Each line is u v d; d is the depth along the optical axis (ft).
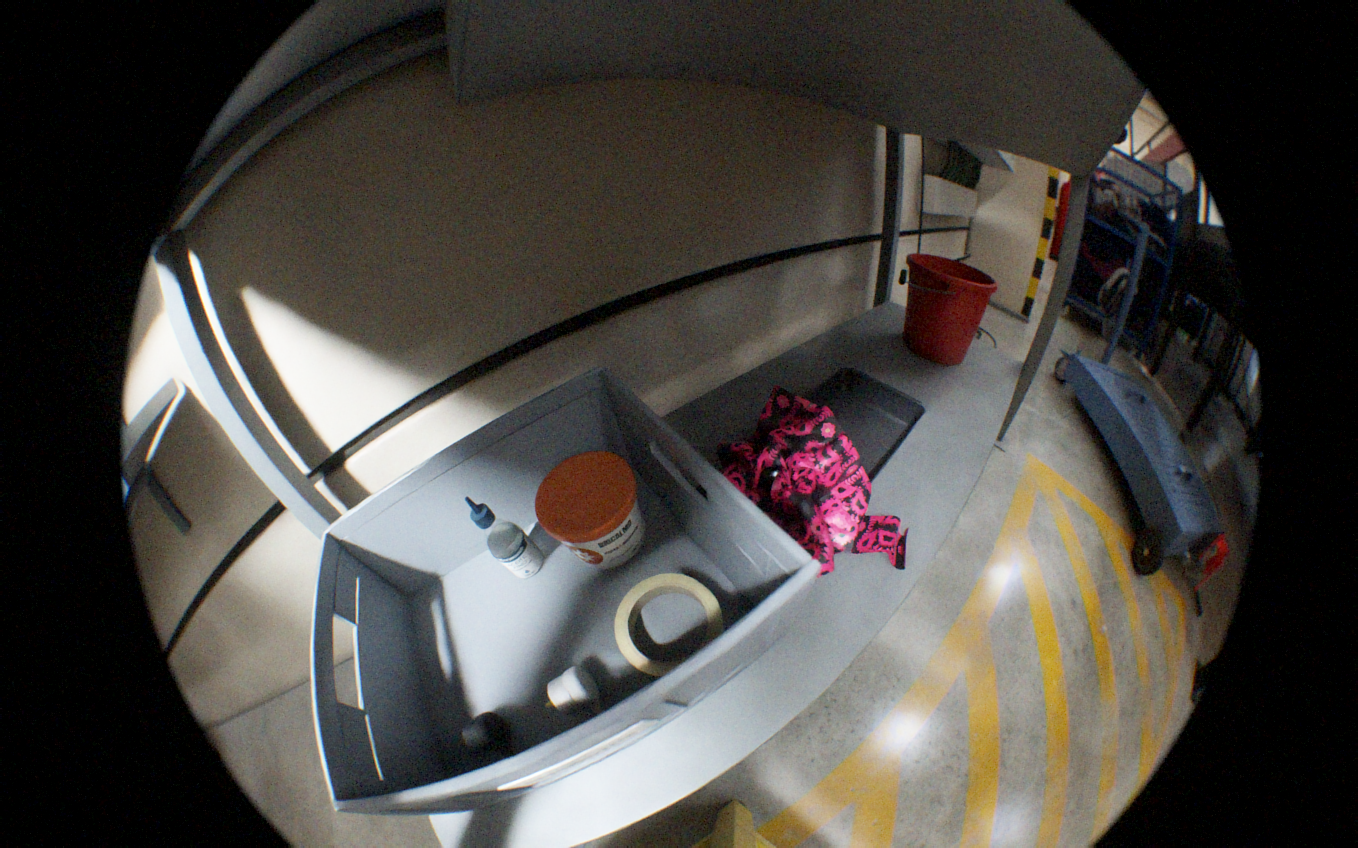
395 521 0.893
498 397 1.447
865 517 1.177
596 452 1.154
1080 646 0.865
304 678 1.008
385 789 0.269
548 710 0.761
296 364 0.708
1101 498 1.503
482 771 0.298
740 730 0.724
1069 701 0.663
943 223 3.363
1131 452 1.254
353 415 0.993
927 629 1.402
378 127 0.493
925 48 0.328
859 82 0.752
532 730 0.706
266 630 0.731
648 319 1.737
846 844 0.646
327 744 0.217
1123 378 1.782
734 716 0.759
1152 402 1.373
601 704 0.750
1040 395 2.608
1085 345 3.395
